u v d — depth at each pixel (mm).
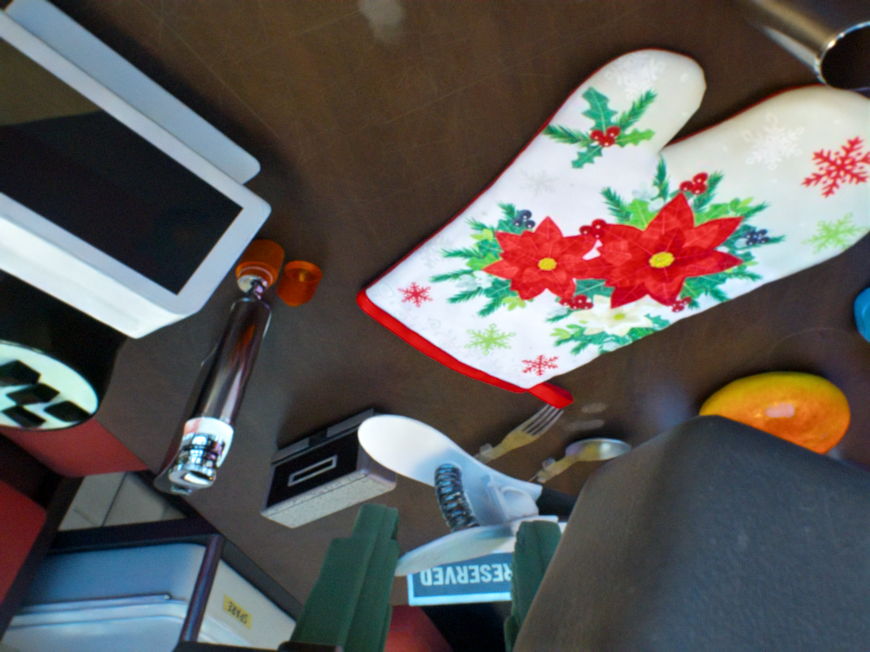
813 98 315
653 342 466
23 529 984
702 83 310
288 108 335
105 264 268
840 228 371
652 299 400
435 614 2208
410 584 698
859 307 431
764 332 458
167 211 292
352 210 381
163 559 1088
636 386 502
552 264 380
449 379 495
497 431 546
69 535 1106
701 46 312
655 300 401
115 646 1109
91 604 1023
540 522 194
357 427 509
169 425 538
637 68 303
